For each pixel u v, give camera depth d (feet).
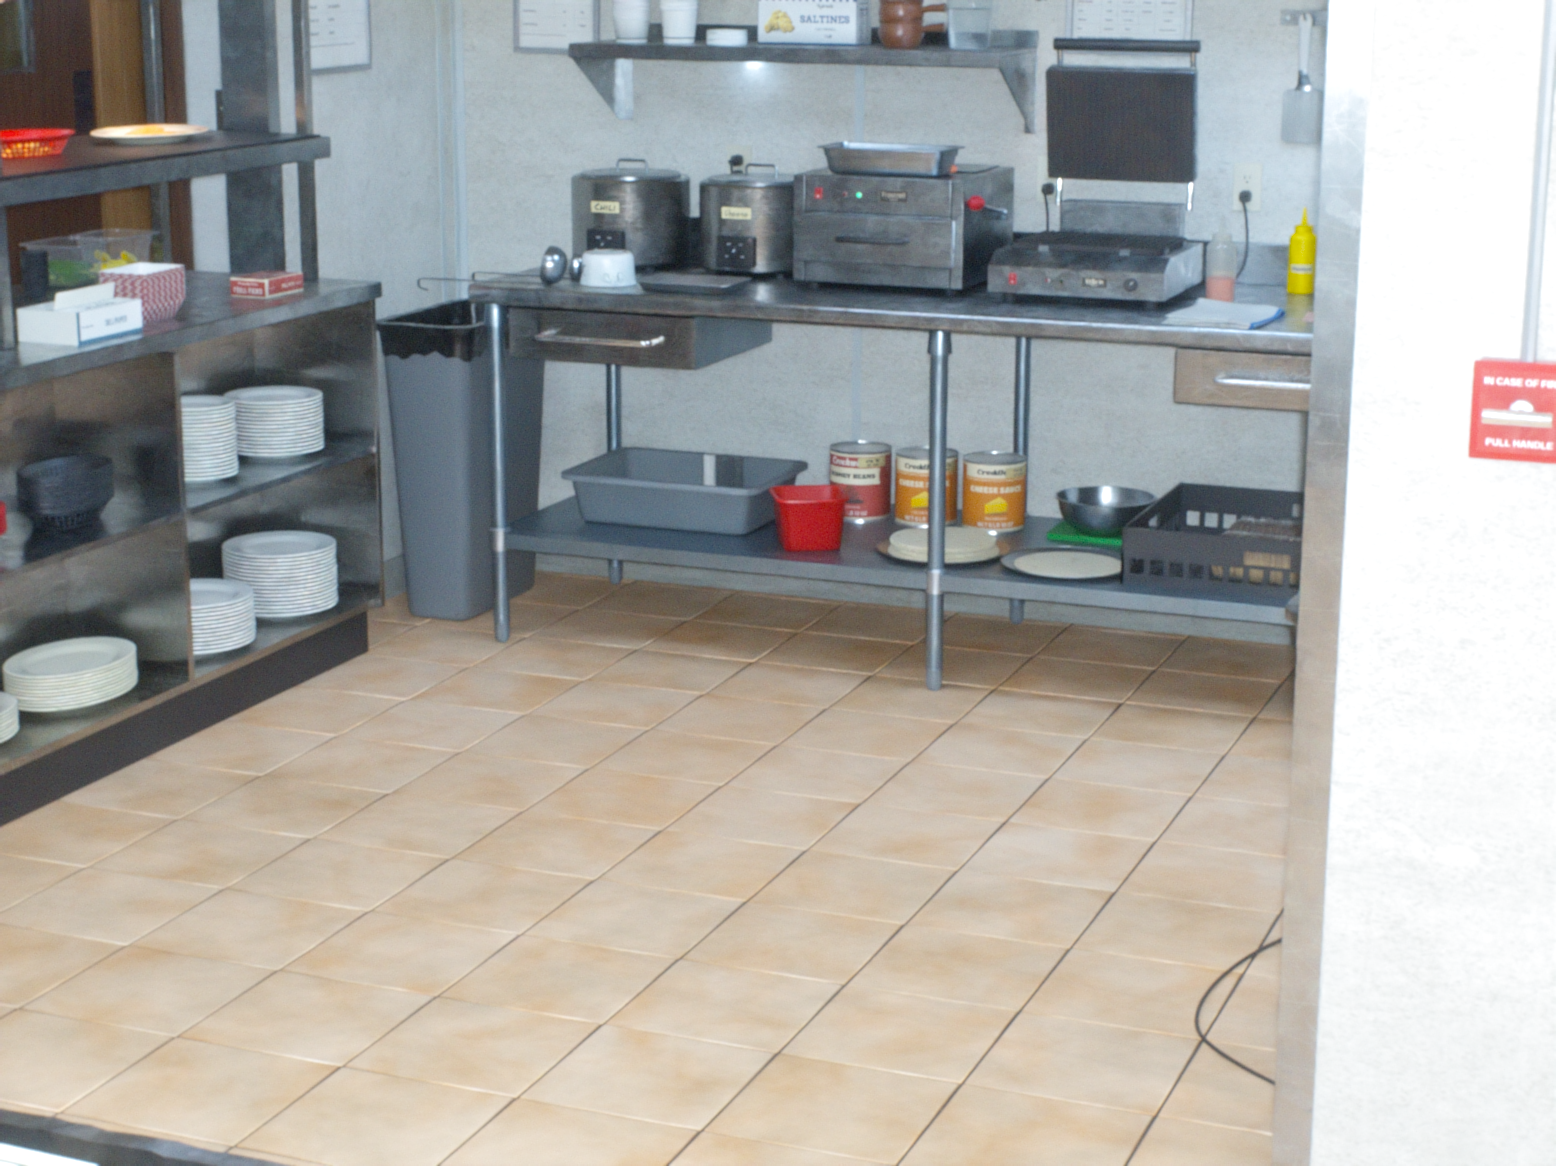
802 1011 14.550
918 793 18.190
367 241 22.530
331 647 21.099
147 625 19.159
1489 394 10.618
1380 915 11.421
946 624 22.563
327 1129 13.104
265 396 20.861
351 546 21.421
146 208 30.722
